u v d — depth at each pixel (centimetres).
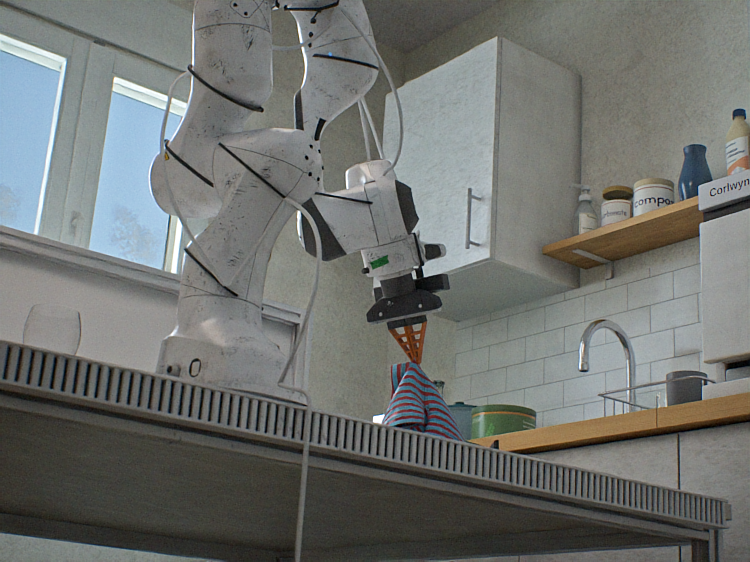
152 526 251.4
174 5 368.4
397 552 250.9
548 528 214.5
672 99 319.6
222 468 174.4
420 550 245.2
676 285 301.6
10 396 124.6
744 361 224.4
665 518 179.6
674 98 319.2
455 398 358.6
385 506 200.8
